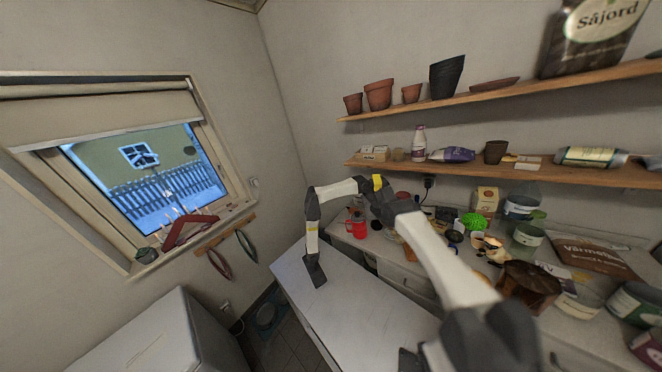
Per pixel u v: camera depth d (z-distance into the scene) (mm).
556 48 440
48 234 664
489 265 626
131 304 873
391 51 780
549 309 483
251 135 1277
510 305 198
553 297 429
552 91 547
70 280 717
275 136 1449
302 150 1609
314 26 963
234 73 1130
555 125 574
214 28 1011
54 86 640
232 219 1240
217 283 1210
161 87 870
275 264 874
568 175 489
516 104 609
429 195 987
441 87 597
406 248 759
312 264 726
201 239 1094
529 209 623
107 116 766
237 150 1208
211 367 681
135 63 786
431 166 738
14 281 621
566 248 579
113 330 834
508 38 554
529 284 449
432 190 961
